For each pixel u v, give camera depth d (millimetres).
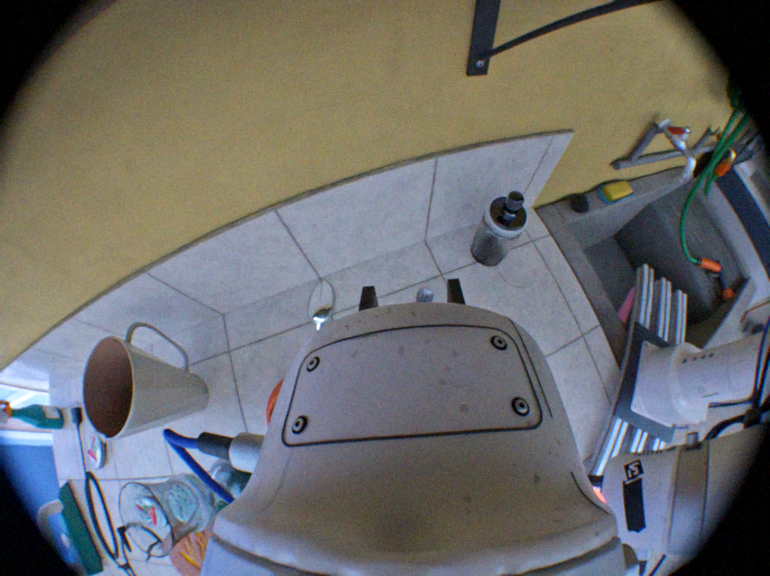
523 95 250
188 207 245
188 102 154
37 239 156
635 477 104
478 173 353
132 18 76
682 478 73
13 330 214
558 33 171
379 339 55
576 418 355
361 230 391
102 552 267
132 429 230
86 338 332
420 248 483
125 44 88
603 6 67
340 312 452
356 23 147
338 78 188
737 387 142
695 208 544
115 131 137
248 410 403
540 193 484
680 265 545
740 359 144
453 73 210
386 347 53
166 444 382
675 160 526
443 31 167
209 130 184
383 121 245
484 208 449
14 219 119
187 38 111
